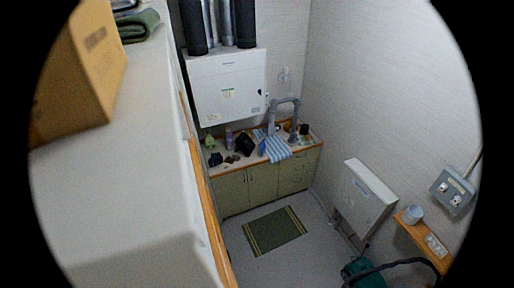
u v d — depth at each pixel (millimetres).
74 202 141
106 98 233
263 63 1505
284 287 1850
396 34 1093
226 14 1397
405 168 1294
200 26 1247
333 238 2207
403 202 1366
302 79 2194
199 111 1549
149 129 215
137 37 621
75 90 190
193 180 628
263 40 1779
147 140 200
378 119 1415
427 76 997
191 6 1148
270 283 1884
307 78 2122
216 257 447
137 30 586
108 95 243
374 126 1468
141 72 369
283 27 1769
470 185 871
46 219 127
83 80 189
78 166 173
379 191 1451
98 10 261
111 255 112
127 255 115
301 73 2142
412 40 1012
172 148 189
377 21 1182
